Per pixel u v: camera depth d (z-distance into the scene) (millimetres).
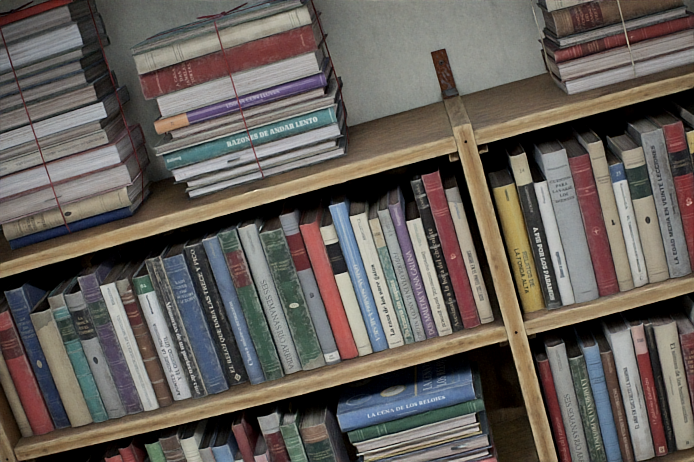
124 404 1782
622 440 1780
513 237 1694
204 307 1754
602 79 1662
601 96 1605
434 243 1701
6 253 1747
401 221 1691
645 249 1682
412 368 1874
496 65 1907
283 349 1756
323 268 1716
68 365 1766
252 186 1685
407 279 1715
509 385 2052
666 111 1722
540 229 1675
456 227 1698
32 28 1663
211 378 1764
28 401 1787
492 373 2047
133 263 1815
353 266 1717
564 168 1649
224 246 1709
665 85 1598
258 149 1702
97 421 1788
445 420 1777
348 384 1887
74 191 1723
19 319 1759
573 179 1659
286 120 1682
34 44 1664
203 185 1722
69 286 1775
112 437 1763
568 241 1677
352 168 1640
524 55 1901
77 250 1682
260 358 1756
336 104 1669
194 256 1729
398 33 1896
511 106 1711
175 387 1784
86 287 1729
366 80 1918
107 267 1795
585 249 1682
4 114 1696
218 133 1690
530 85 1833
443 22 1890
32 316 1746
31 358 1779
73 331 1750
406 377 1845
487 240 1658
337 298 1729
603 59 1655
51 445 1769
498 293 1679
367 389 1844
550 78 1844
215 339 1768
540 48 1897
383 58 1908
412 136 1702
